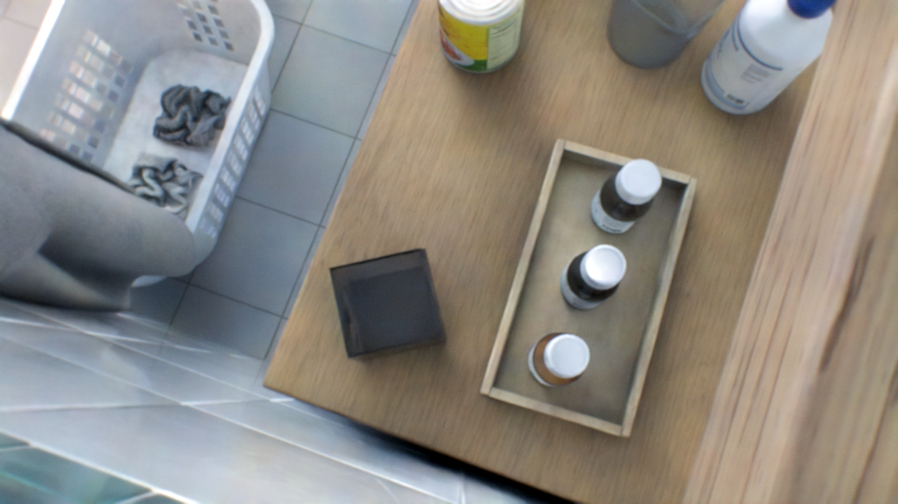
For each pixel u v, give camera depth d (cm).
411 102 75.1
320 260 72.4
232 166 150.8
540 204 70.3
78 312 104.0
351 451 61.7
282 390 70.3
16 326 64.9
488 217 73.1
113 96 165.6
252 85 137.7
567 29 76.4
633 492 68.9
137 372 63.2
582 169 73.4
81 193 90.8
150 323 138.3
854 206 11.8
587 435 69.7
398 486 52.3
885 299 11.5
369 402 70.2
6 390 37.9
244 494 34.1
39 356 52.6
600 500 68.7
